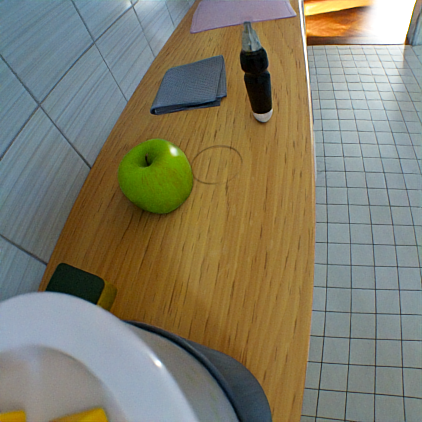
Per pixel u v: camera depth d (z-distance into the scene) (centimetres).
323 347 98.6
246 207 29.1
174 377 7.2
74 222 34.2
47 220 32.1
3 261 26.0
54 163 32.9
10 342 8.1
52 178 32.7
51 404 7.7
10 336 8.2
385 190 127.0
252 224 27.9
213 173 32.7
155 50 54.8
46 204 31.9
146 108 43.9
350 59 191.0
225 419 8.2
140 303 26.2
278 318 22.4
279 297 23.4
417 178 125.3
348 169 138.9
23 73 26.7
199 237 28.6
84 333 7.6
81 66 35.5
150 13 51.2
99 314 7.7
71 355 7.5
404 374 84.6
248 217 28.4
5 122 25.4
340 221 125.1
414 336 90.4
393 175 130.0
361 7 239.8
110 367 6.9
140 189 26.8
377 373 87.6
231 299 24.4
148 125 41.1
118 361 6.9
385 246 112.8
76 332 7.7
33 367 8.6
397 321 95.3
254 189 30.1
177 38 57.7
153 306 25.7
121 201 34.0
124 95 46.4
